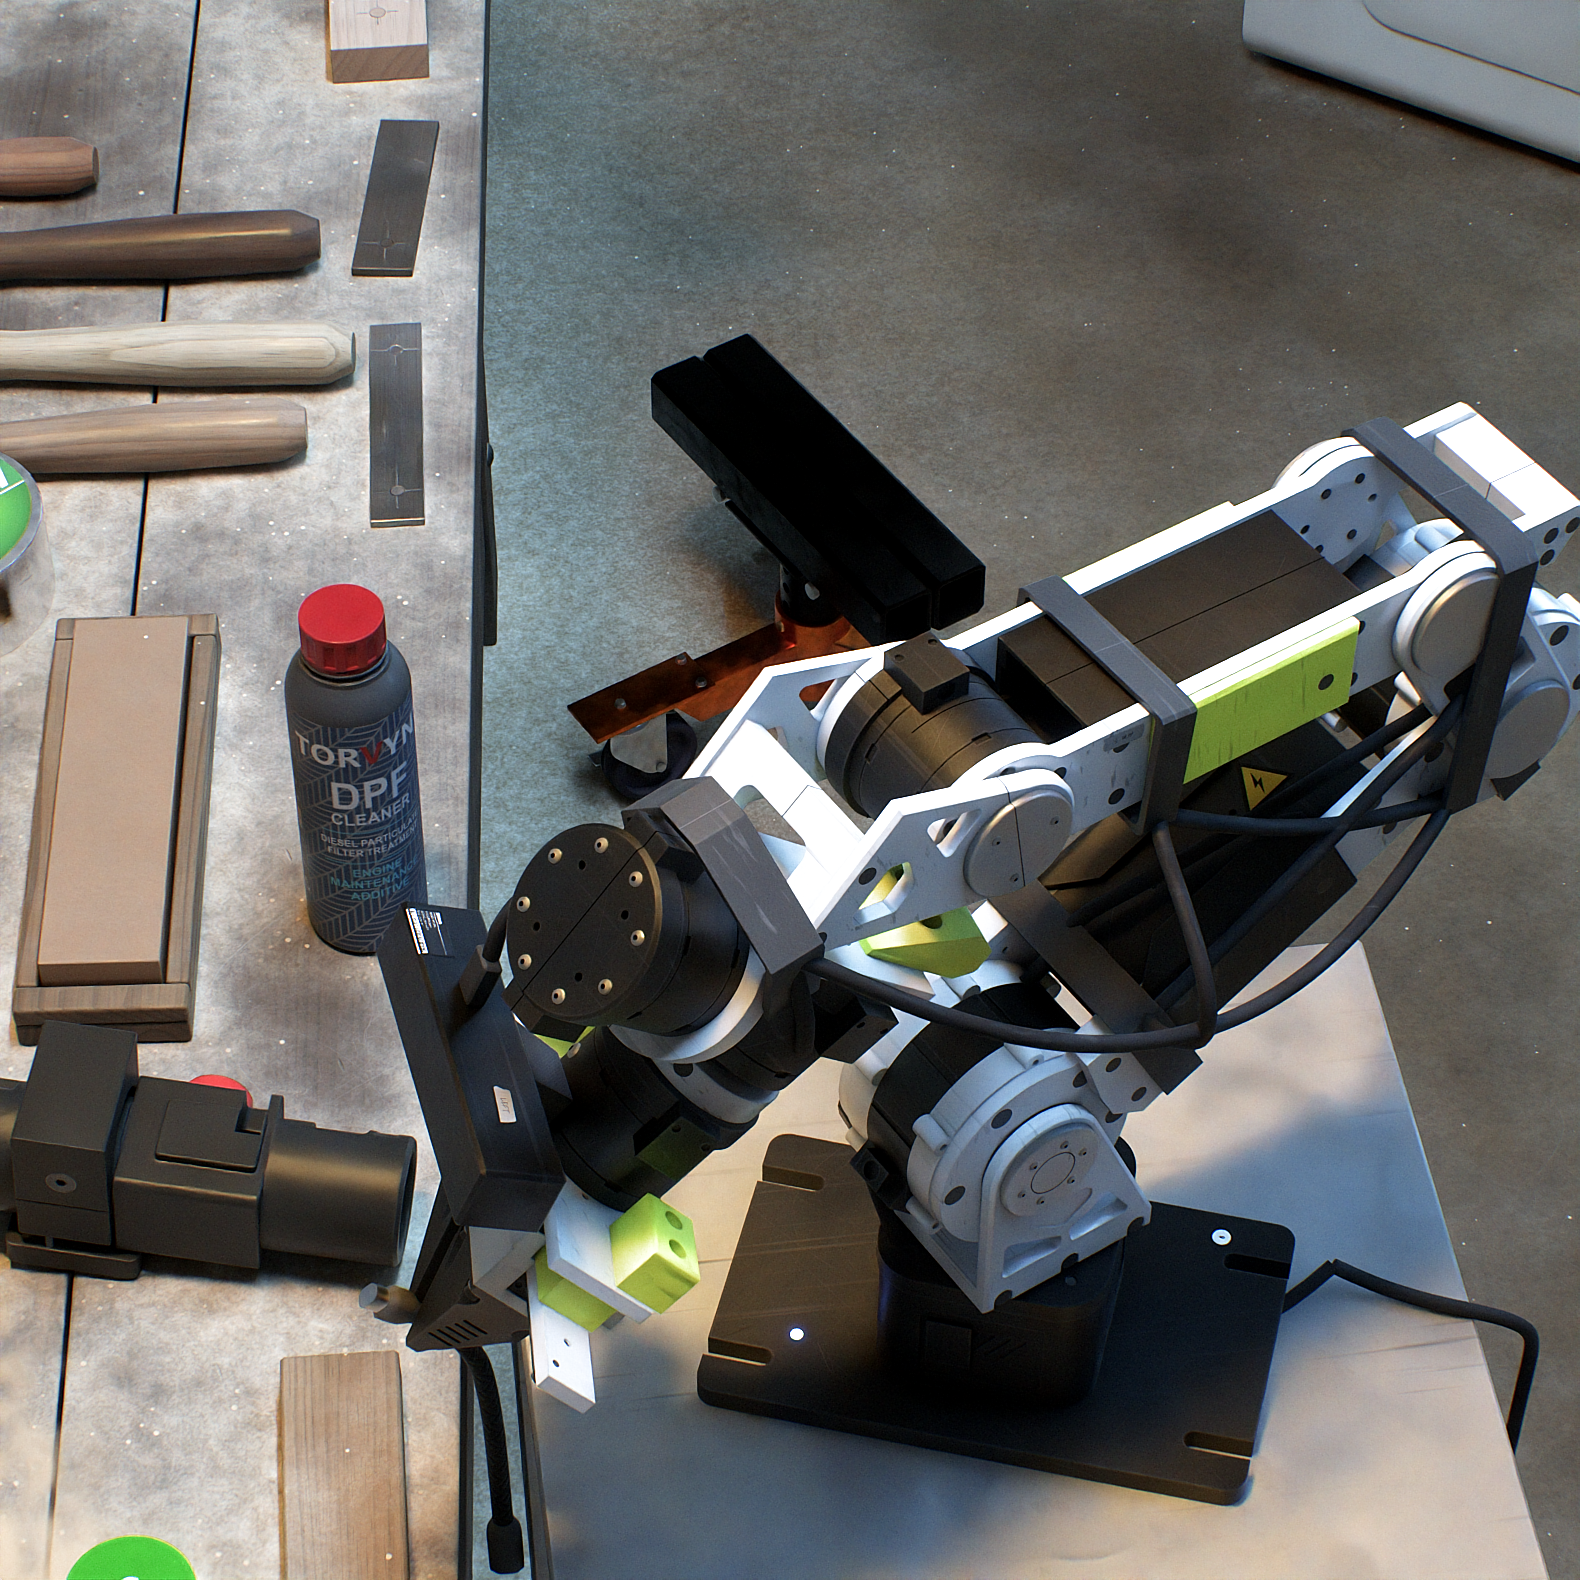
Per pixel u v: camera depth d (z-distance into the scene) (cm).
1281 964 173.3
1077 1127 146.5
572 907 129.9
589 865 129.8
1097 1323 154.2
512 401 330.9
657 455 326.4
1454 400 330.7
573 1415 158.0
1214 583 139.1
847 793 135.8
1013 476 324.6
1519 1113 280.9
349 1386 156.8
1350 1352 159.8
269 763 181.7
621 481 324.4
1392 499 146.8
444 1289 141.6
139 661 181.1
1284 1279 160.9
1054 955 146.6
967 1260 152.2
